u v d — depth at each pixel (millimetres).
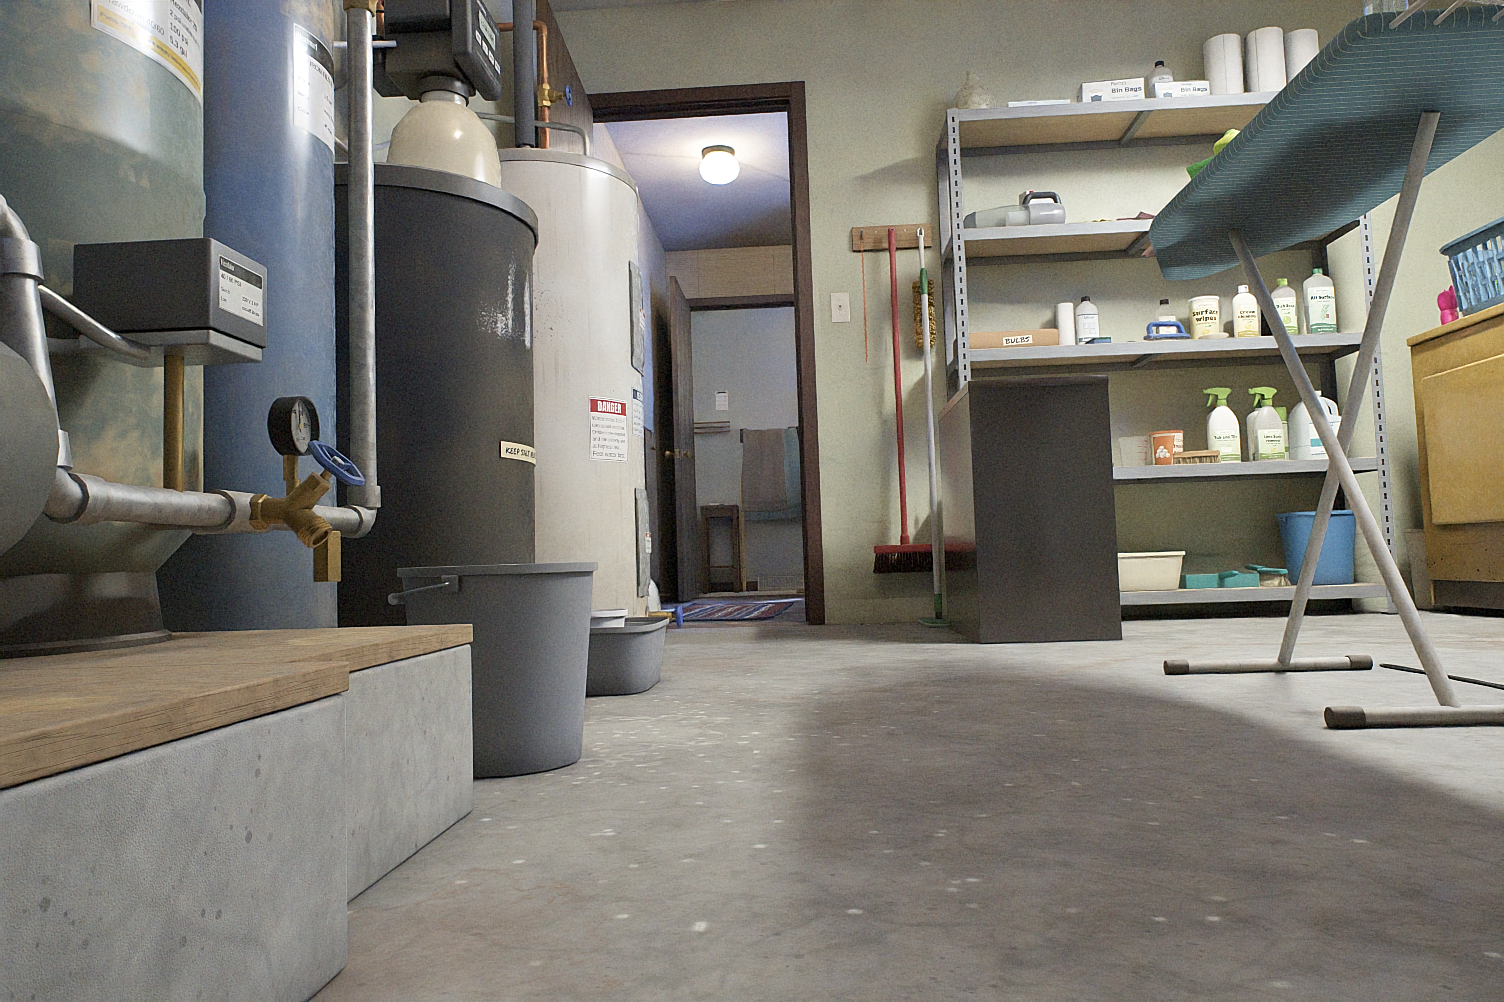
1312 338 3439
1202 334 3652
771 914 707
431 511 1504
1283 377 3774
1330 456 1612
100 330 701
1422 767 1096
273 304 1221
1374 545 1500
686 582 6335
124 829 433
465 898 763
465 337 1552
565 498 2319
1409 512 3716
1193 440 3780
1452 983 562
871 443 3855
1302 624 3080
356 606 1466
